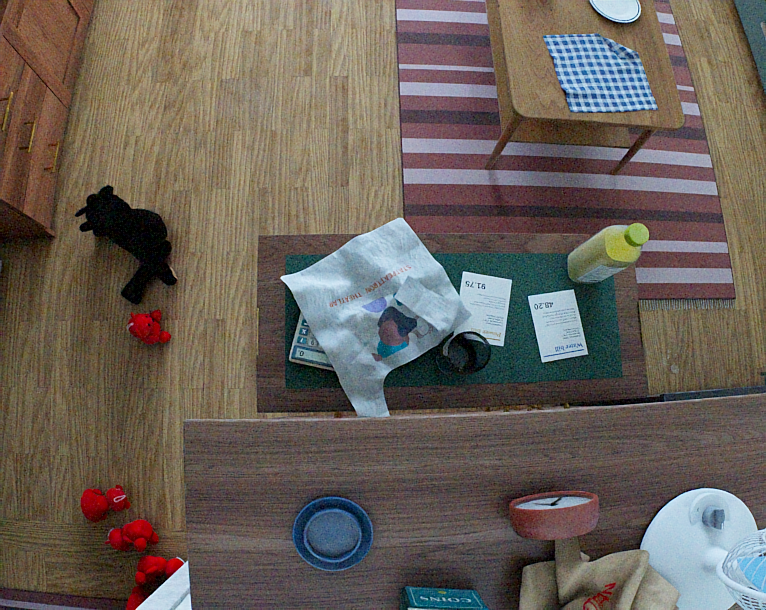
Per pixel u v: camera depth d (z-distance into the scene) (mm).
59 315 1801
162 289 1848
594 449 732
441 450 717
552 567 687
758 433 754
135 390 1778
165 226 1808
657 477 731
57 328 1792
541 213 1997
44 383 1754
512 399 1123
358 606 671
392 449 712
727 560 513
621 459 732
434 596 644
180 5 2063
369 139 2005
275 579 669
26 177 1595
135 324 1672
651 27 1664
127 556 1672
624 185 2049
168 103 1976
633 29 1654
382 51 2082
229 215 1913
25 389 1744
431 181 1986
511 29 1609
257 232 1909
